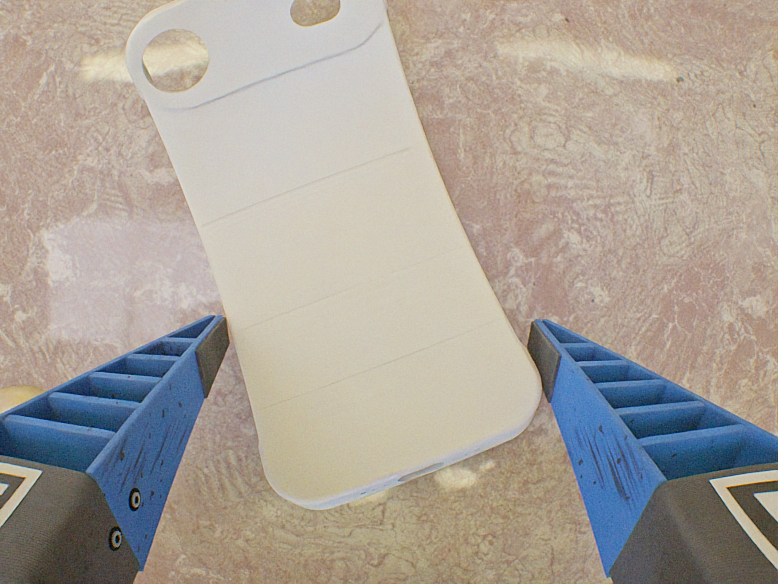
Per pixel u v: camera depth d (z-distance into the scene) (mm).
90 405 89
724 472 65
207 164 140
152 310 155
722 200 168
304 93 138
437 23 157
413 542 165
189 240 155
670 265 167
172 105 128
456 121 159
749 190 168
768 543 52
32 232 151
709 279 168
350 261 145
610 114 163
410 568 165
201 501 159
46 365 153
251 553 161
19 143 148
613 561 76
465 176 160
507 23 159
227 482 159
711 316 169
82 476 66
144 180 153
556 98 161
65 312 153
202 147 138
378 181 147
